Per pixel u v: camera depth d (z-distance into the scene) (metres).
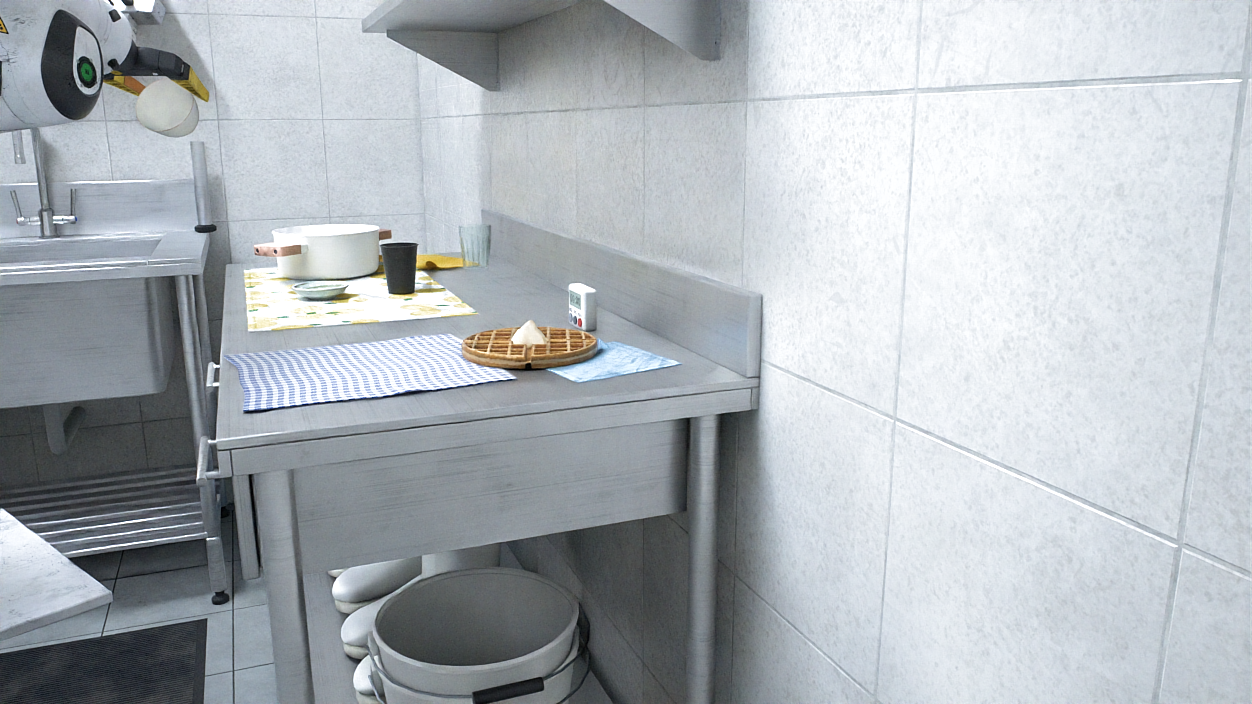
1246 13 0.541
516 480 1.103
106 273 2.111
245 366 1.165
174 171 2.741
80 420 2.696
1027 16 0.693
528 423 1.014
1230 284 0.567
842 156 0.924
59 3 0.958
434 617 1.427
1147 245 0.618
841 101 0.917
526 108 1.897
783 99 1.014
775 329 1.072
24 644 2.202
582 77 1.580
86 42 0.974
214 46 2.711
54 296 2.158
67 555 2.236
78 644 2.192
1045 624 0.730
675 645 1.427
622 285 1.447
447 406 1.000
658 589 1.470
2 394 2.162
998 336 0.751
